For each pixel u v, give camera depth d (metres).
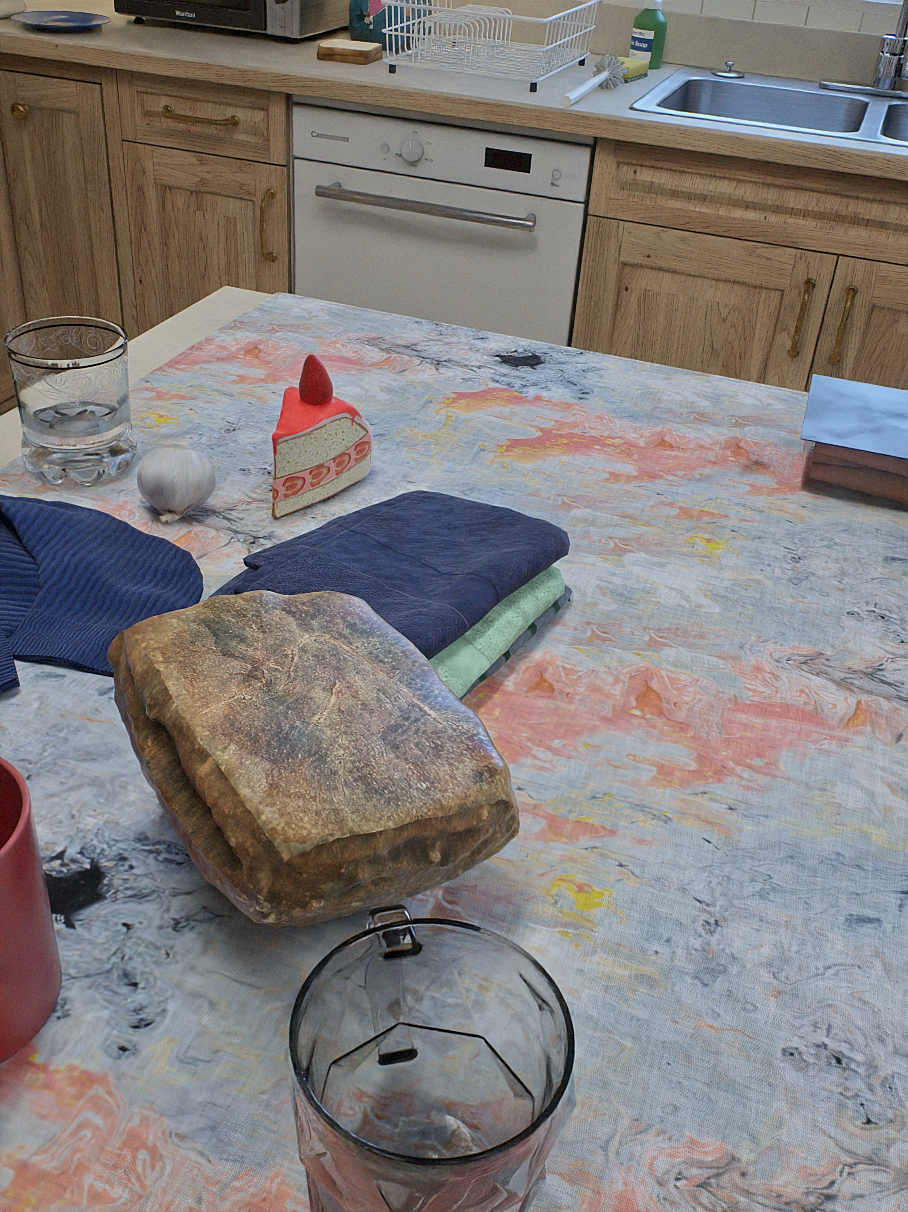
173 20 2.484
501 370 1.040
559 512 0.830
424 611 0.633
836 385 0.937
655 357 2.257
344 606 0.555
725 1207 0.414
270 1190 0.409
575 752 0.614
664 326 2.220
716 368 2.226
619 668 0.678
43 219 2.592
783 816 0.583
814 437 0.851
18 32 2.353
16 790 0.438
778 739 0.633
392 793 0.457
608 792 0.590
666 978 0.496
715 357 2.216
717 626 0.721
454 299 2.348
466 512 0.743
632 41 2.443
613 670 0.676
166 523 0.775
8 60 2.419
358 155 2.263
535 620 0.698
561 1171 0.421
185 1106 0.433
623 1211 0.411
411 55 2.414
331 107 2.259
